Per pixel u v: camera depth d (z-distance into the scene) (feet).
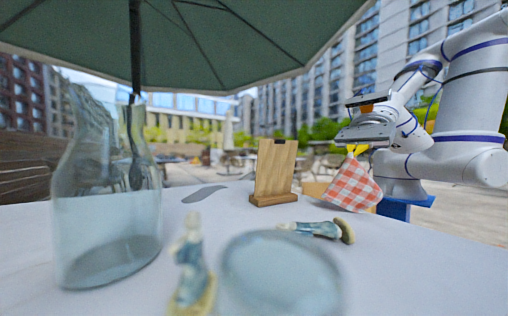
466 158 1.503
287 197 1.257
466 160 1.495
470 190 8.780
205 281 0.430
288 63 5.392
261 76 6.233
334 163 14.824
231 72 6.221
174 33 4.677
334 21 3.631
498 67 1.514
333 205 1.212
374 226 0.865
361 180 1.030
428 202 1.929
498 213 5.410
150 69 6.101
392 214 2.221
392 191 2.141
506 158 1.456
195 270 0.405
